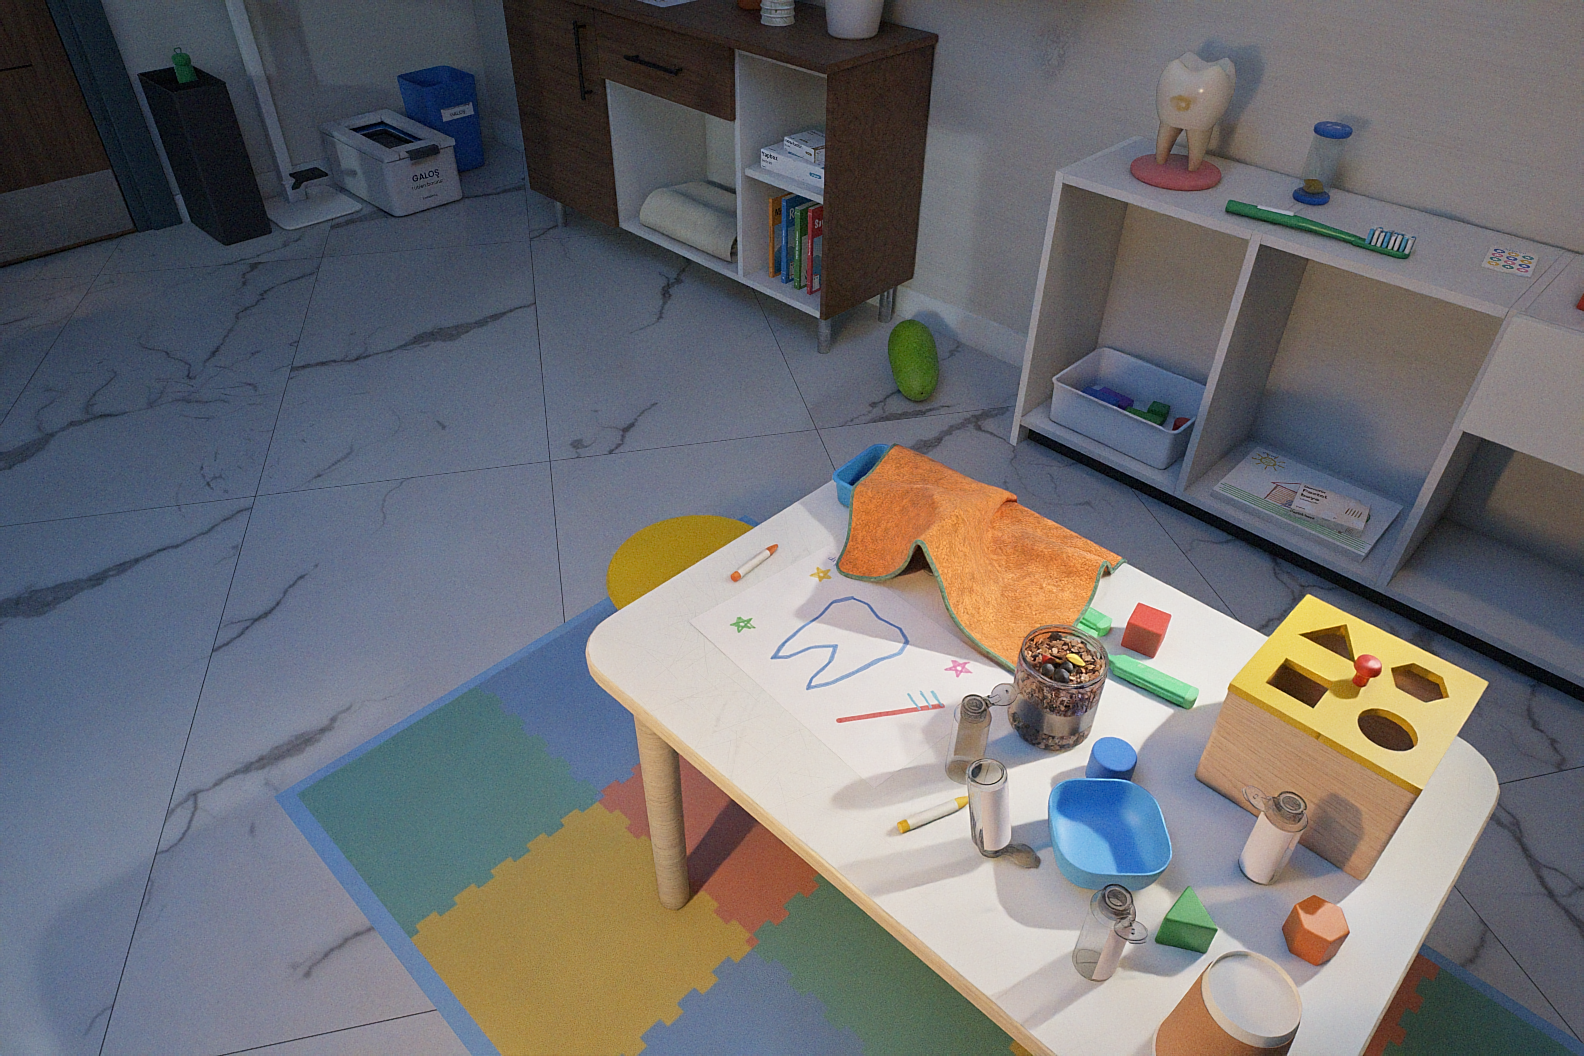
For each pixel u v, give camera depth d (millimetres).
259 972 1361
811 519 1306
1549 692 1779
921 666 1110
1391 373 1980
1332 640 1002
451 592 1938
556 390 2503
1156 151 1930
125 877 1466
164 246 3114
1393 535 1985
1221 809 972
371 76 3475
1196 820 963
